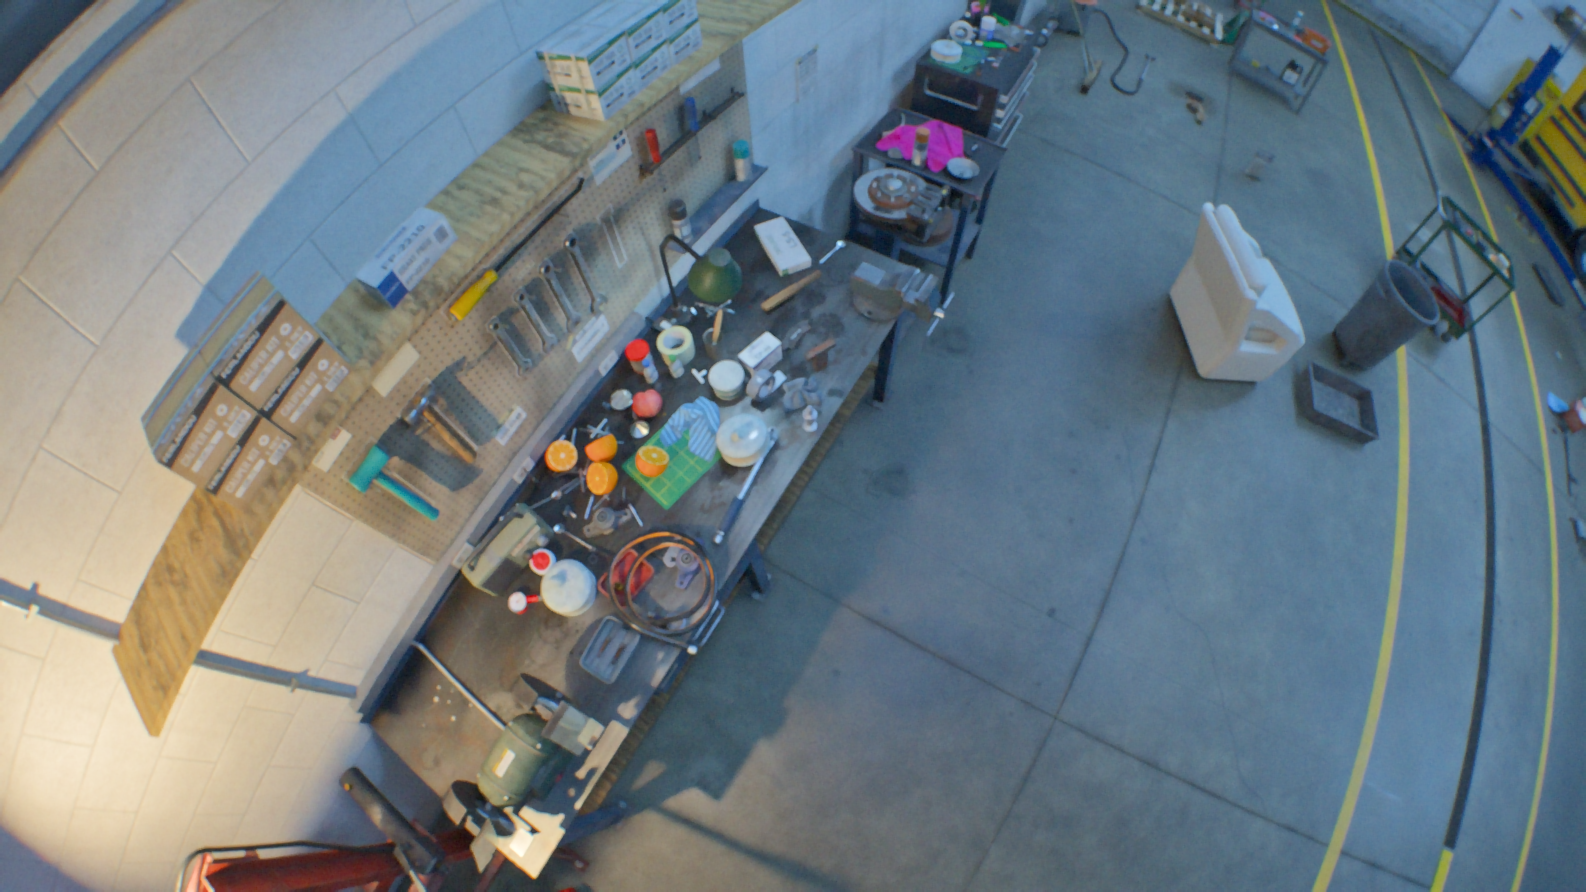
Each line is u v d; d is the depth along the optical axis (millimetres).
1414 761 2141
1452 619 2447
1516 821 1834
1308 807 2131
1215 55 4876
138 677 654
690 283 1575
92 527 599
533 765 1349
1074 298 3314
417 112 934
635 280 1908
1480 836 1862
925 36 2934
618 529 1821
